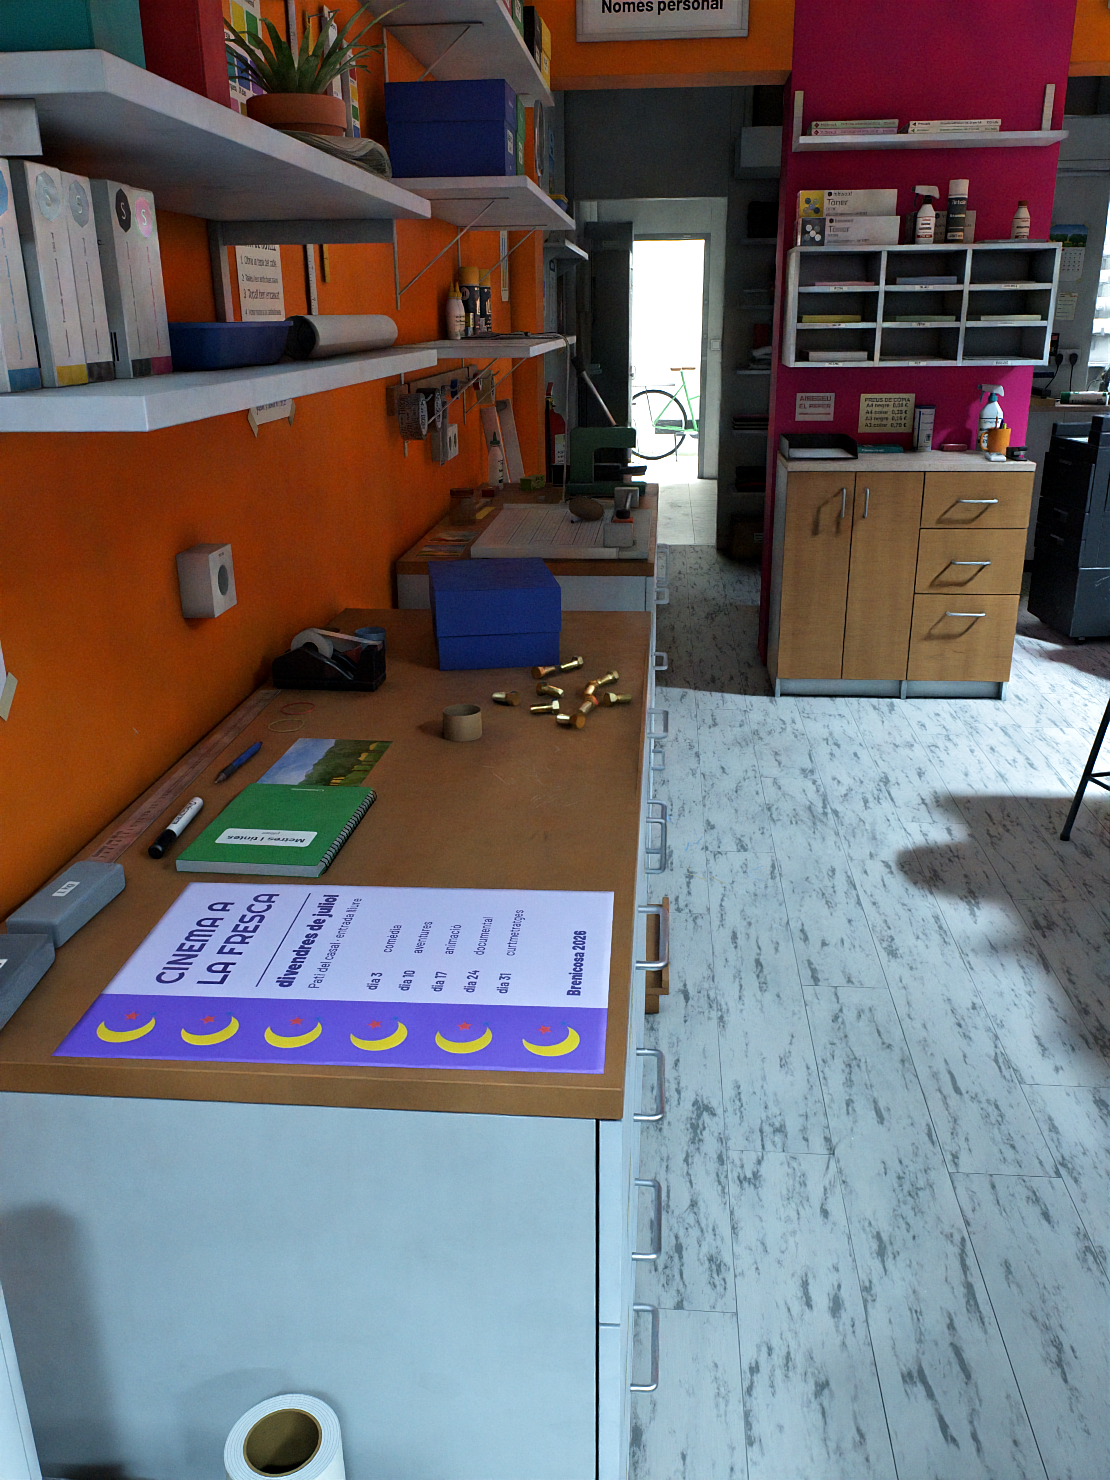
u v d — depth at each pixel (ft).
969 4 14.035
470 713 5.303
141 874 3.980
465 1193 2.997
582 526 9.770
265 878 3.942
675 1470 5.178
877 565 14.765
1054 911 9.930
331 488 7.395
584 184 23.119
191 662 5.250
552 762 4.930
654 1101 7.599
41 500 3.961
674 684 16.088
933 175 14.665
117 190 2.988
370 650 5.803
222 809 4.498
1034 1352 5.742
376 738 5.233
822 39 14.285
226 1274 3.154
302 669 5.882
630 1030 3.439
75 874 3.774
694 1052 8.096
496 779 4.757
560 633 6.911
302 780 4.766
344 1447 3.327
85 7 2.301
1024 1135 7.248
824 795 12.355
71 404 2.456
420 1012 3.174
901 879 10.517
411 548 9.472
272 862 3.949
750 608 20.145
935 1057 8.012
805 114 14.565
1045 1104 7.527
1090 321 23.149
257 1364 3.251
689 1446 5.287
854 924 9.757
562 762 4.929
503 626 6.167
